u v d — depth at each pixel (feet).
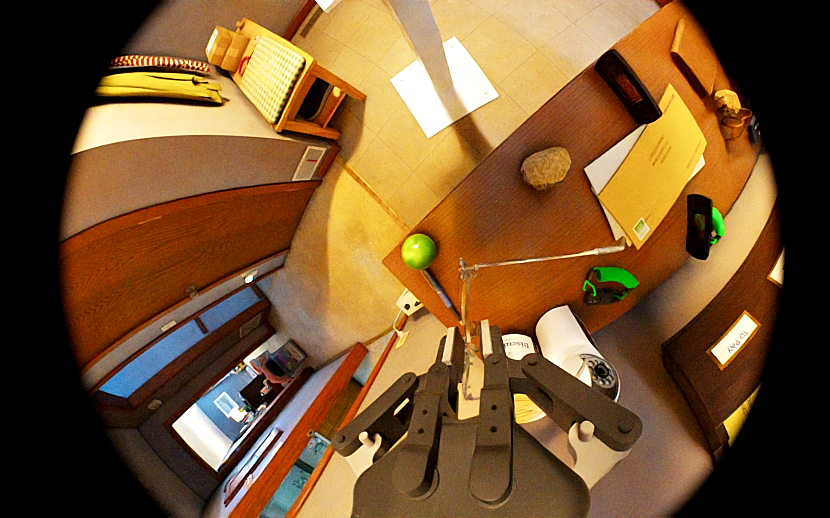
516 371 0.254
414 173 3.339
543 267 0.761
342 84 2.340
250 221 2.919
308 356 7.696
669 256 0.515
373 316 5.061
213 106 1.400
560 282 0.758
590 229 0.637
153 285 1.418
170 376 2.524
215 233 2.278
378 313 4.953
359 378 6.889
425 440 0.173
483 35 2.023
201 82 1.119
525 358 0.253
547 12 1.458
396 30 2.294
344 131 3.368
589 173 0.551
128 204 0.670
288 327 7.196
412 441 0.176
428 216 0.833
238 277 3.709
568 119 0.517
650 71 0.273
